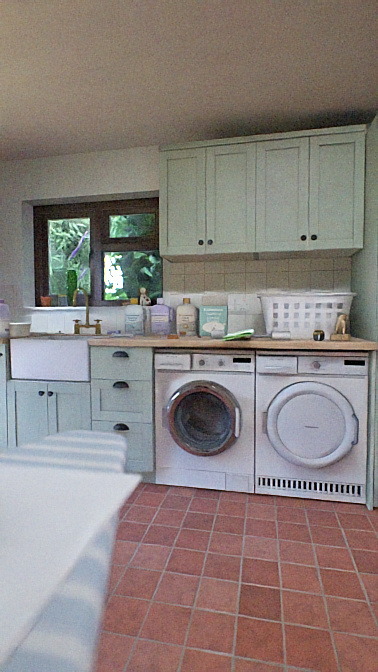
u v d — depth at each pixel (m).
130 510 1.944
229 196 2.287
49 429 2.309
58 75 1.915
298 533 1.735
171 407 2.126
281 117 2.323
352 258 2.417
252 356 2.059
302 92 2.065
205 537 1.705
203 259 2.548
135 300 2.660
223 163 2.286
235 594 1.355
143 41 1.680
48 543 0.258
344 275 2.463
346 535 1.718
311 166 2.172
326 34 1.640
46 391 2.302
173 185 2.358
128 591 1.371
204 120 2.357
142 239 2.888
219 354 2.100
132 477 0.360
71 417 2.283
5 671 0.168
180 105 2.189
